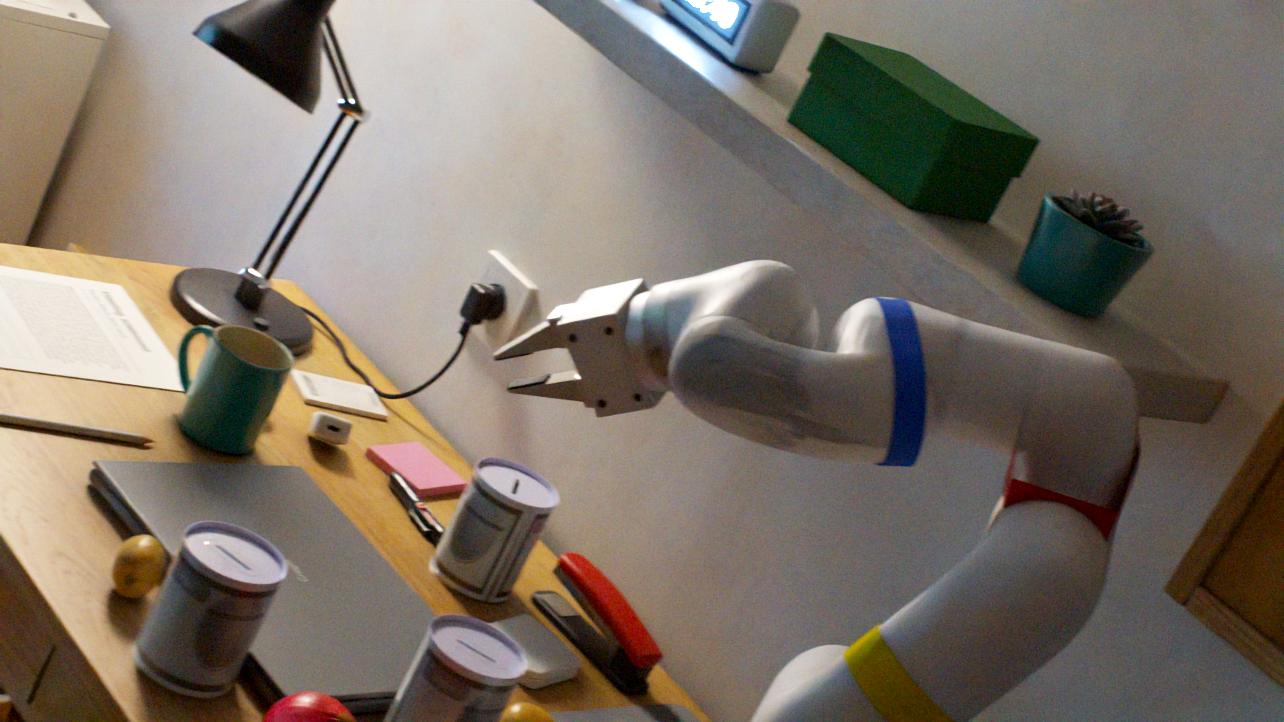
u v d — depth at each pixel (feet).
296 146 8.389
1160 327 5.705
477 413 7.532
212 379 6.639
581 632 6.659
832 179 5.665
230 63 8.741
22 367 6.635
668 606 6.830
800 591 6.465
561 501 7.205
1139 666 5.664
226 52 6.751
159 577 5.750
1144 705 5.645
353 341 8.044
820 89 5.903
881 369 4.605
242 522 6.227
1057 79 5.994
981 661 4.447
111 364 6.916
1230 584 5.456
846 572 6.352
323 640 5.846
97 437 6.464
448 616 5.670
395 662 5.910
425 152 7.849
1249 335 5.529
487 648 5.637
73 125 9.522
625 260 7.094
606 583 6.641
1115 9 5.886
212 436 6.683
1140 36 5.825
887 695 4.507
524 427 7.361
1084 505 4.587
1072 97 5.955
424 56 7.899
